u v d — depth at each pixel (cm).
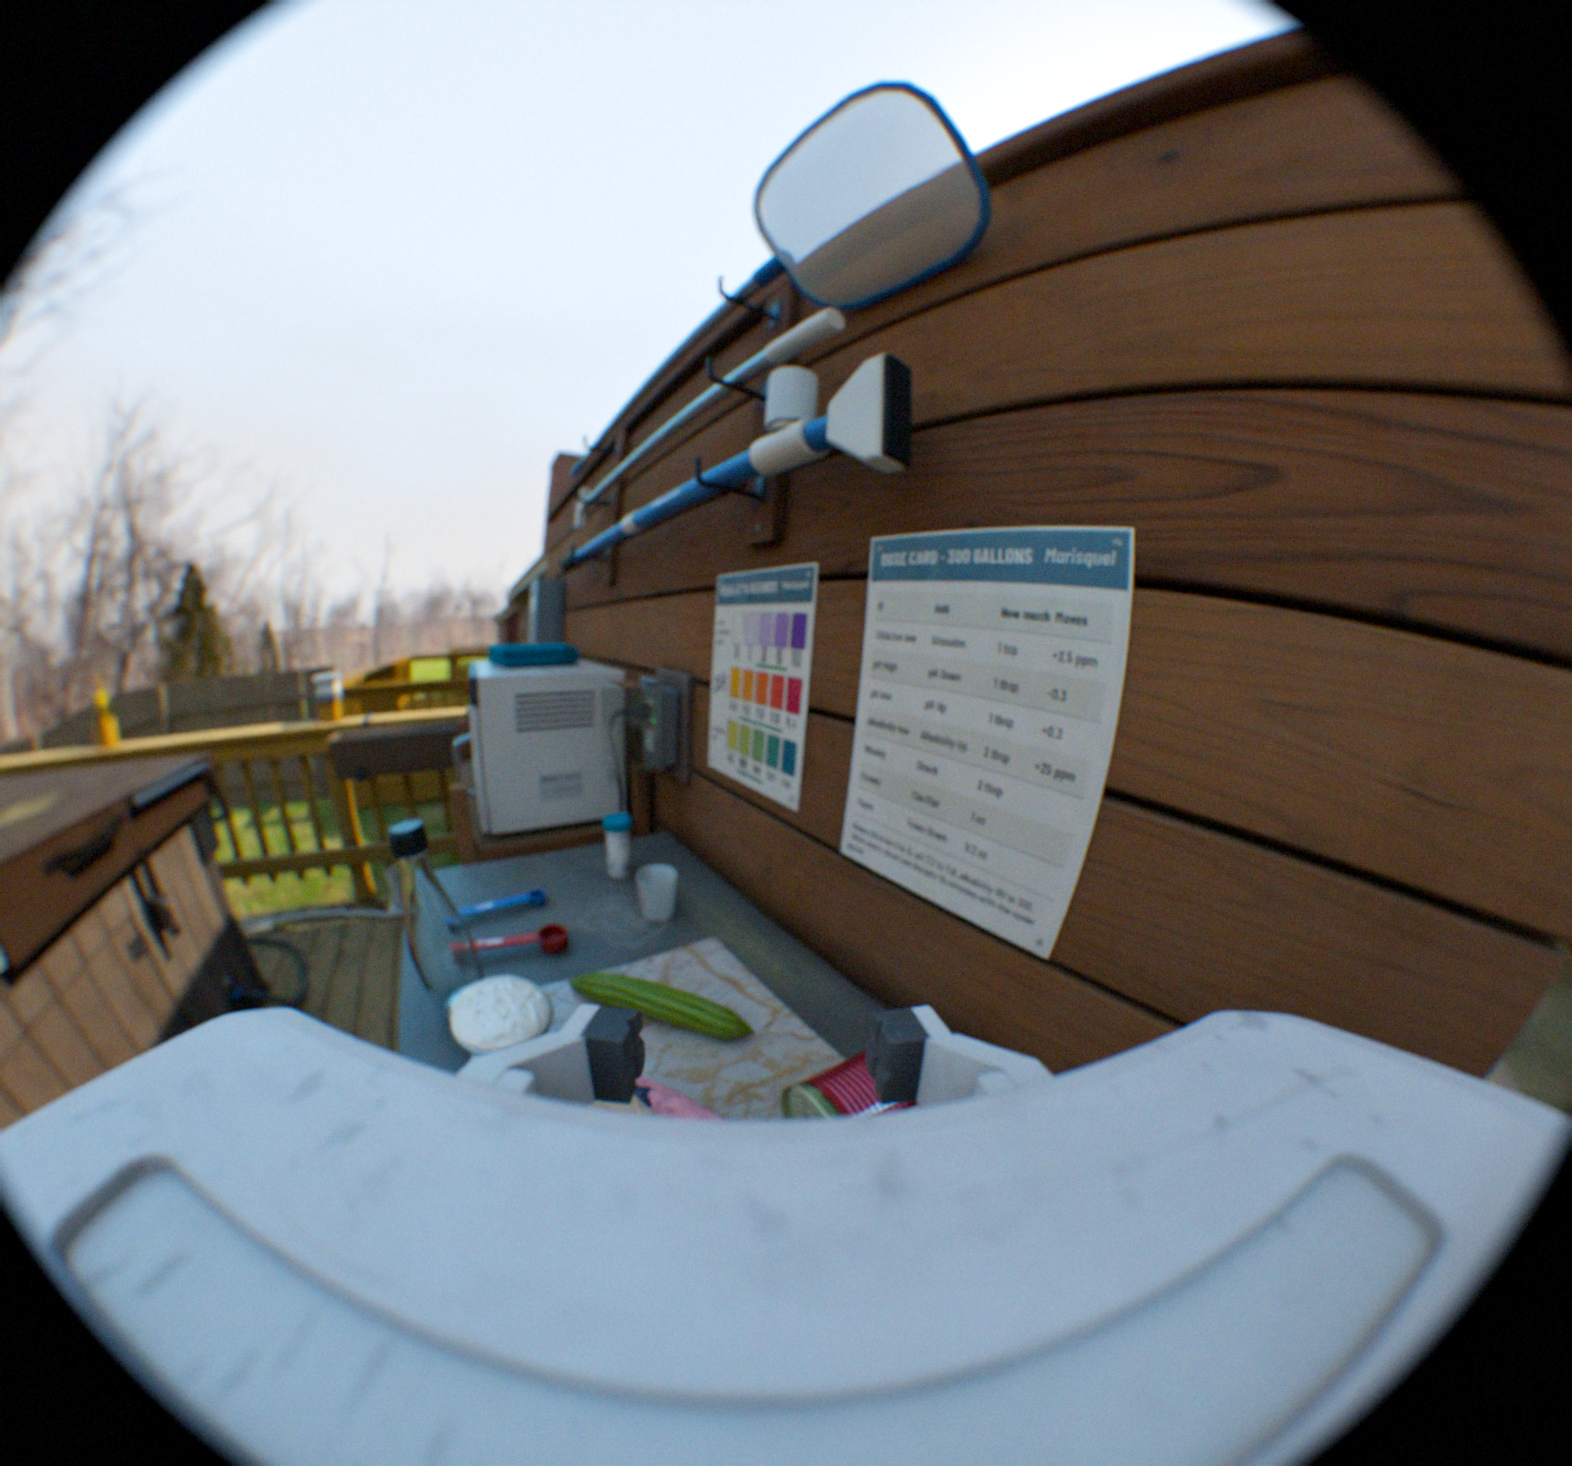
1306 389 9.9
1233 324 11.4
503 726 70.8
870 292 31.9
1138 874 23.7
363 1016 100.5
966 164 15.8
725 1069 33.3
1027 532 27.9
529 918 50.9
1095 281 17.3
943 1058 7.5
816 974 47.2
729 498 58.9
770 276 35.5
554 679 74.7
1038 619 28.4
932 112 12.6
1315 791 13.9
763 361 39.1
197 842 67.7
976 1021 34.3
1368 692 10.9
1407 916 8.3
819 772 49.5
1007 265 21.9
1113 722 24.8
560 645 93.3
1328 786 13.2
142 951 36.0
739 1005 41.5
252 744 112.9
